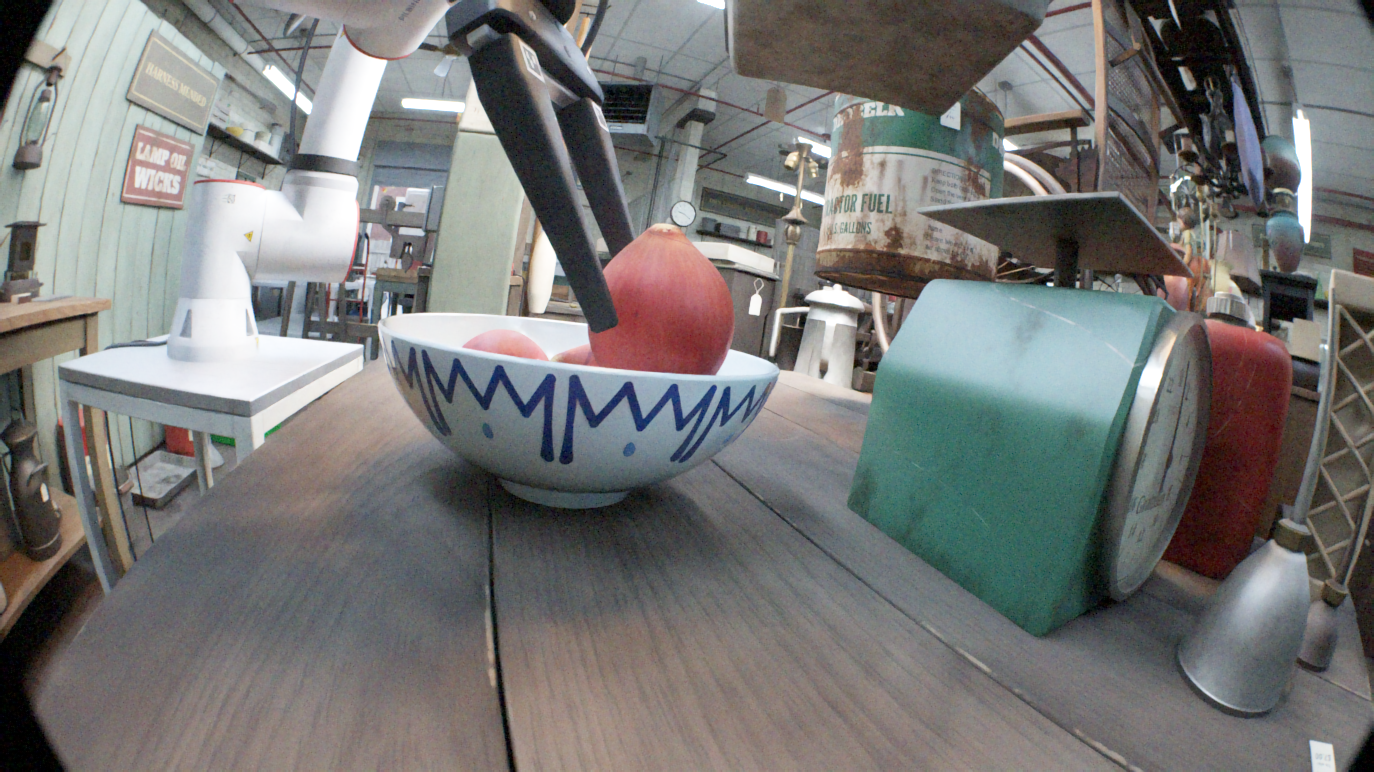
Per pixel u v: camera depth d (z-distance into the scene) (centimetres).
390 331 20.5
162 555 10.3
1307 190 123.9
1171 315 17.4
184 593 9.5
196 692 6.2
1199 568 22.5
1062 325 21.8
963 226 32.3
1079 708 12.5
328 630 12.3
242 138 329.3
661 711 13.4
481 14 14.5
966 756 11.3
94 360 22.2
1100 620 18.8
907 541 28.5
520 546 22.4
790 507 33.7
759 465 42.6
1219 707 8.7
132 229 89.4
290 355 48.1
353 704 9.7
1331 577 10.4
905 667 16.6
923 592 23.0
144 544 72.4
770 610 20.5
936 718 13.4
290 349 51.3
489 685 12.8
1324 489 14.5
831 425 64.5
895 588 23.3
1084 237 25.1
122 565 53.6
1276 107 127.9
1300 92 90.7
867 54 43.6
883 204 63.2
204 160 280.0
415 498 24.4
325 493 21.5
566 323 42.0
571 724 12.1
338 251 49.8
